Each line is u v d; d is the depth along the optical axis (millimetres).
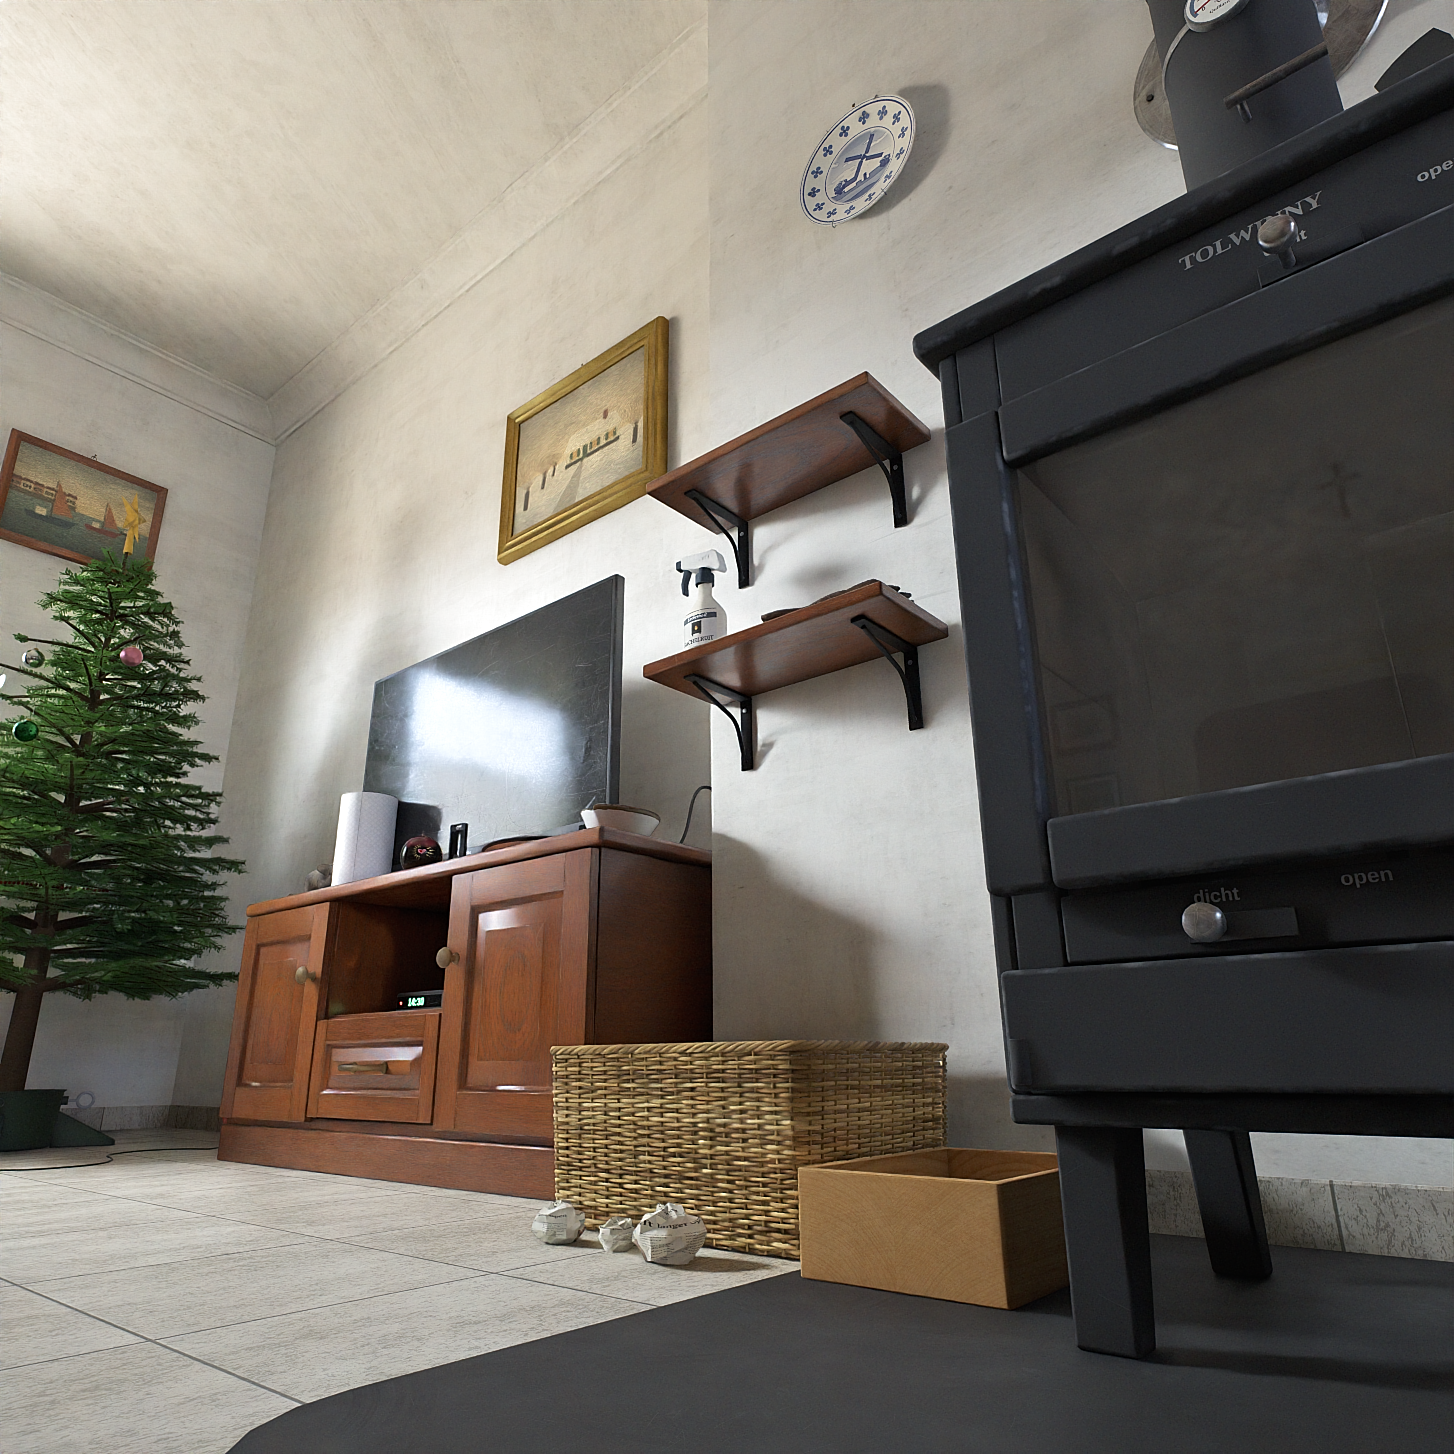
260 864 3268
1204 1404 545
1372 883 589
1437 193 658
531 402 2778
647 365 2464
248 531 3922
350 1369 641
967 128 1665
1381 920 582
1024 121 1588
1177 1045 619
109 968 2325
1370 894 588
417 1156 1634
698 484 1666
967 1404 548
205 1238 1136
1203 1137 883
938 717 1426
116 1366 652
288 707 3417
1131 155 1441
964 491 813
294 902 2098
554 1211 1081
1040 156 1550
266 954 2132
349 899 2006
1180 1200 1073
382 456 3406
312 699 3310
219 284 3392
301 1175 1781
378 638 3108
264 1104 1976
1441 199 655
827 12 1990
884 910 1408
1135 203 1417
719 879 1625
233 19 2534
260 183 3005
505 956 1593
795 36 2041
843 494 1650
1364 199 688
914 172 1722
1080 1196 671
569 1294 845
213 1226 1221
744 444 1560
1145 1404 546
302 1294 853
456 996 1650
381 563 3218
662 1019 1554
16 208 3085
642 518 2377
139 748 2970
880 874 1427
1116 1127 673
